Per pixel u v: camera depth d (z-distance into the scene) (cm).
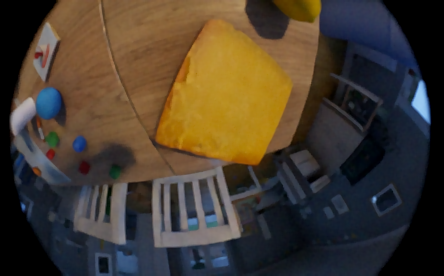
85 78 7.7
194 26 8.8
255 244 241.0
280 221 279.7
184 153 20.8
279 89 14.9
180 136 11.6
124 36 7.1
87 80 8.0
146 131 16.2
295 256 178.2
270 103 15.0
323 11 37.9
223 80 11.4
